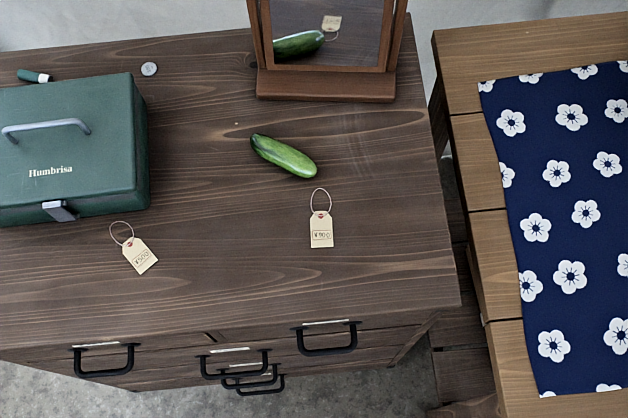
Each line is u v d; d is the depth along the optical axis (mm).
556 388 741
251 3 697
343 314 722
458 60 904
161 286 741
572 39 909
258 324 722
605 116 863
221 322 724
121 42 864
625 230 806
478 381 1269
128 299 737
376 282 733
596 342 758
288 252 750
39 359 847
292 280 738
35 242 766
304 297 730
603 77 884
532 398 739
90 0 958
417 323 850
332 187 777
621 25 914
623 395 737
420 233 752
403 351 1156
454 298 723
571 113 867
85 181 711
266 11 710
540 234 807
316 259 746
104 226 770
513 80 888
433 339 1302
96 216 775
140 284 743
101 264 753
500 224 815
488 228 814
